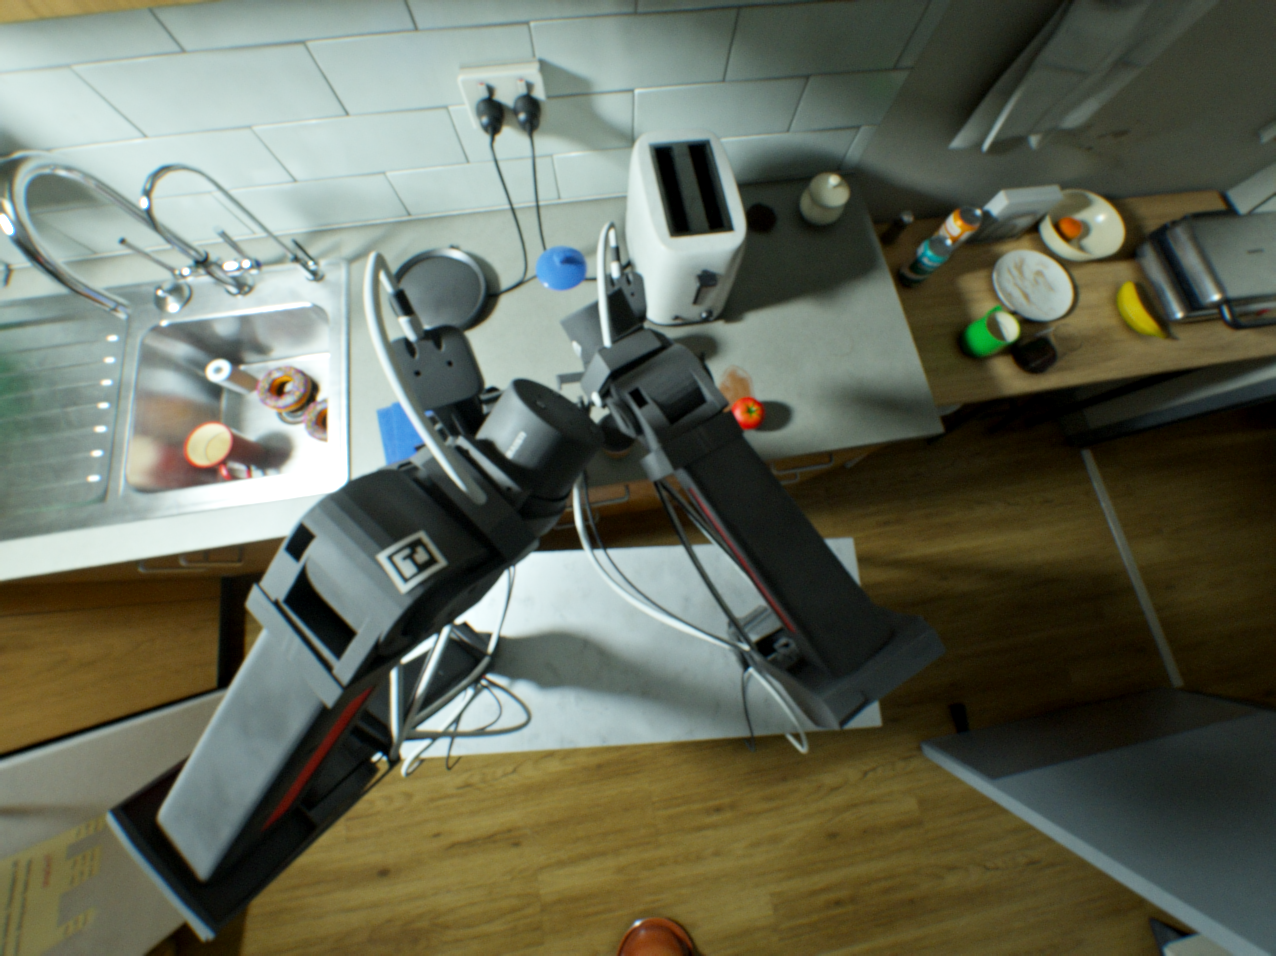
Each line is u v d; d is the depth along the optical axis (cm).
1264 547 170.0
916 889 138.1
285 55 57.7
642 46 64.1
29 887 83.6
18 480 71.9
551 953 130.6
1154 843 89.9
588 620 68.9
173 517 71.1
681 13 60.8
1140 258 108.3
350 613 17.4
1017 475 173.2
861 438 79.0
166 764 112.7
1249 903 73.5
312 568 17.6
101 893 94.7
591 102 70.9
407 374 26.2
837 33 66.5
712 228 73.2
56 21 50.2
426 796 139.3
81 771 95.0
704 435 30.1
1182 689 155.8
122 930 97.2
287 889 131.8
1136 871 84.3
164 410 80.2
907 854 140.4
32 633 93.2
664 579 70.9
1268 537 171.0
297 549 18.6
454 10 56.3
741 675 67.8
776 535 28.8
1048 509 170.3
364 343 79.8
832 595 27.8
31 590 94.3
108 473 72.4
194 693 126.6
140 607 115.8
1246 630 161.8
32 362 76.9
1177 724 129.9
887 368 82.6
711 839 139.5
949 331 103.3
